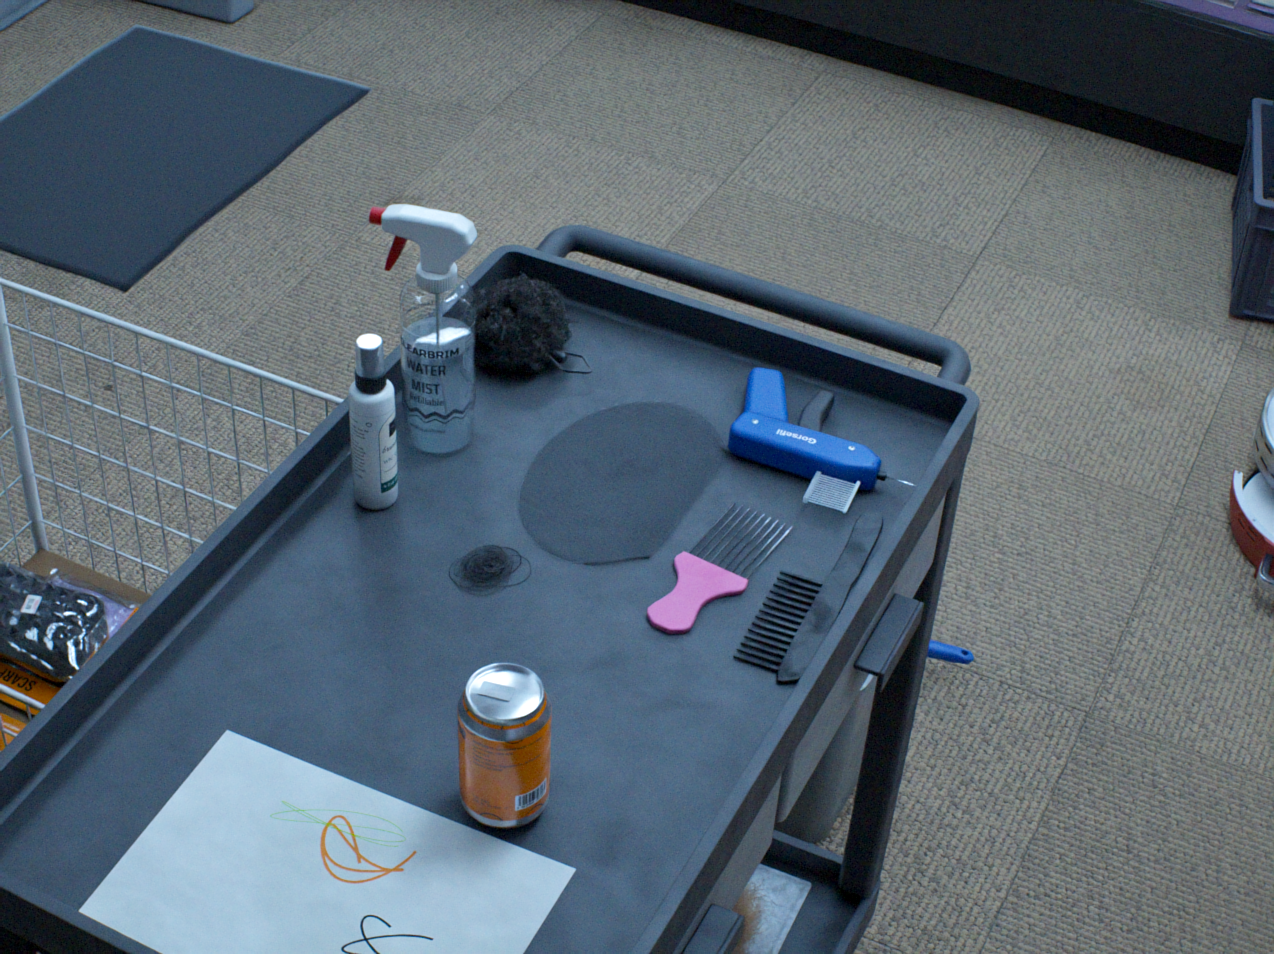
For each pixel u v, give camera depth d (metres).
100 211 3.595
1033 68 3.880
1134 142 3.934
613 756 1.535
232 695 1.566
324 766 1.515
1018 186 3.787
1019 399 3.277
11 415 2.173
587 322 1.960
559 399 1.867
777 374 1.866
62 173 3.692
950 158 3.853
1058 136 3.943
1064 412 3.256
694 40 4.176
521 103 3.945
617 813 1.492
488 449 1.808
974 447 3.177
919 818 2.589
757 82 4.048
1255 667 2.819
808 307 1.930
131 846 1.445
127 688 1.566
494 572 1.682
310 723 1.548
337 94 3.939
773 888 2.313
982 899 2.489
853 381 1.883
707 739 1.552
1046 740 2.700
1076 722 2.727
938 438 1.845
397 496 1.755
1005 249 3.617
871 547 1.720
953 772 2.652
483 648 1.618
